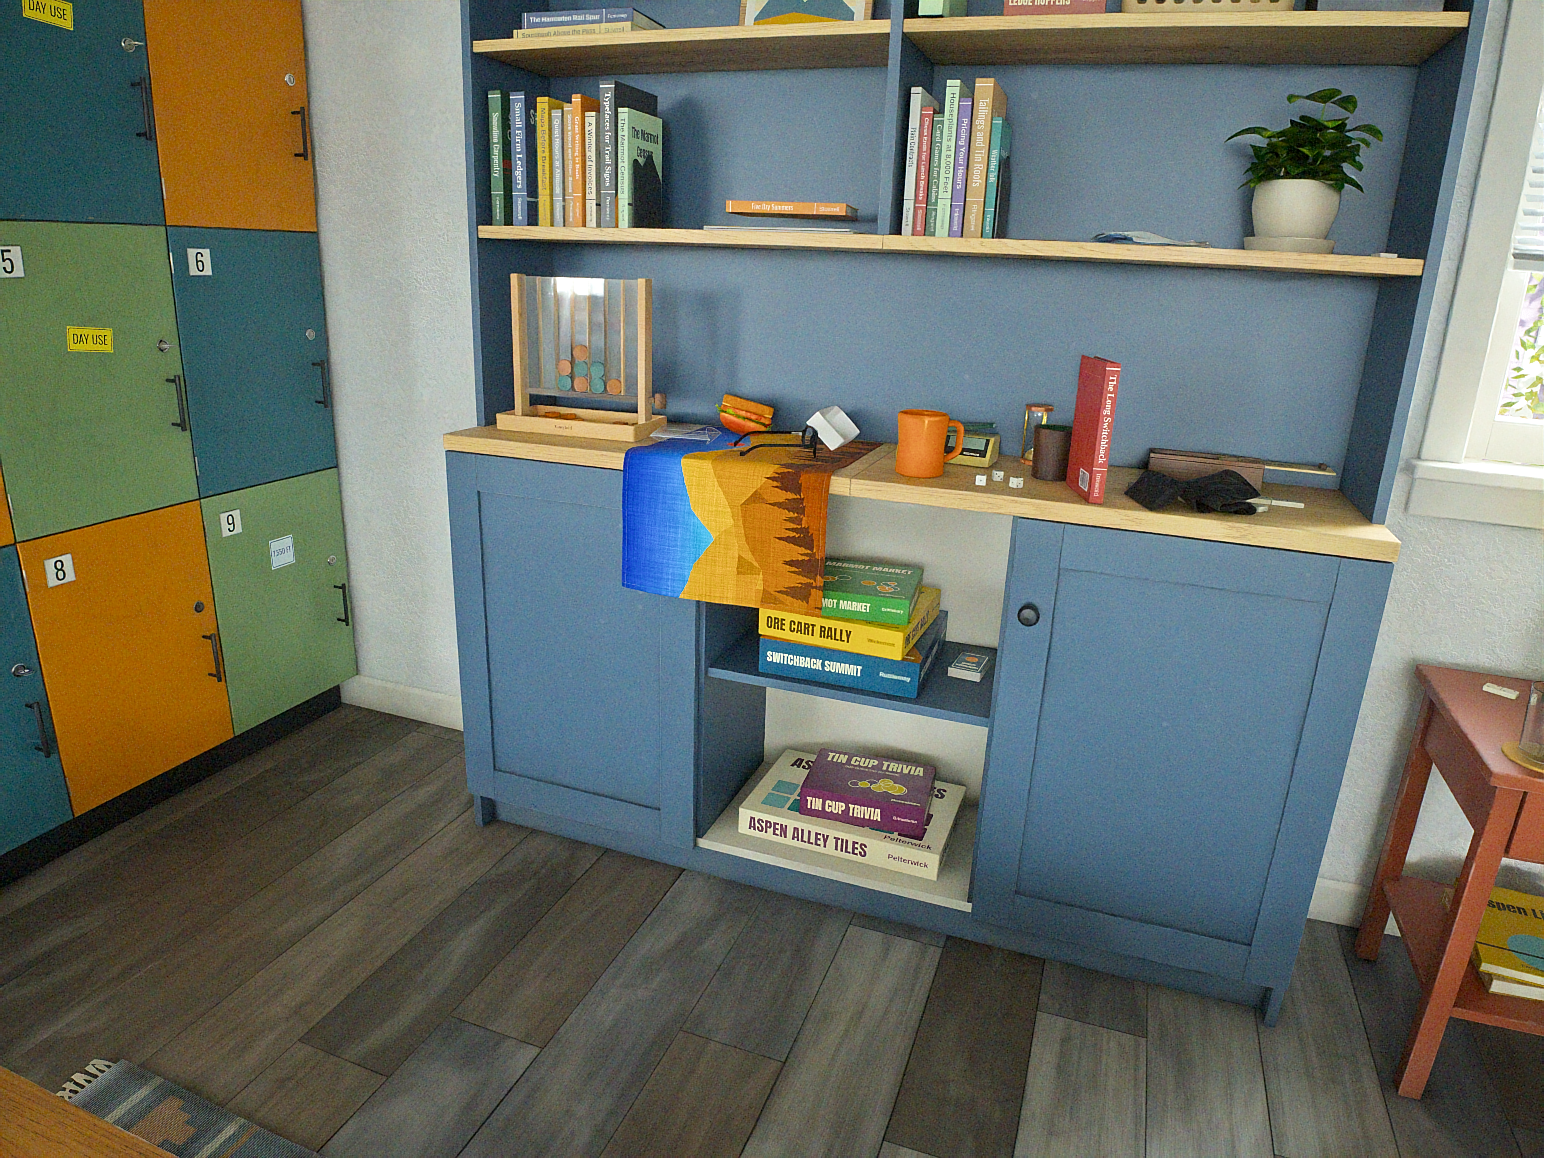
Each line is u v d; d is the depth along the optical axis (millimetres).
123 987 1562
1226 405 1672
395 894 1846
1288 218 1404
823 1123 1383
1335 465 1638
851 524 1970
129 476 1873
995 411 1812
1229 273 1614
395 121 2103
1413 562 1655
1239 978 1566
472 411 2239
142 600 1937
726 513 1631
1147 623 1471
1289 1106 1430
